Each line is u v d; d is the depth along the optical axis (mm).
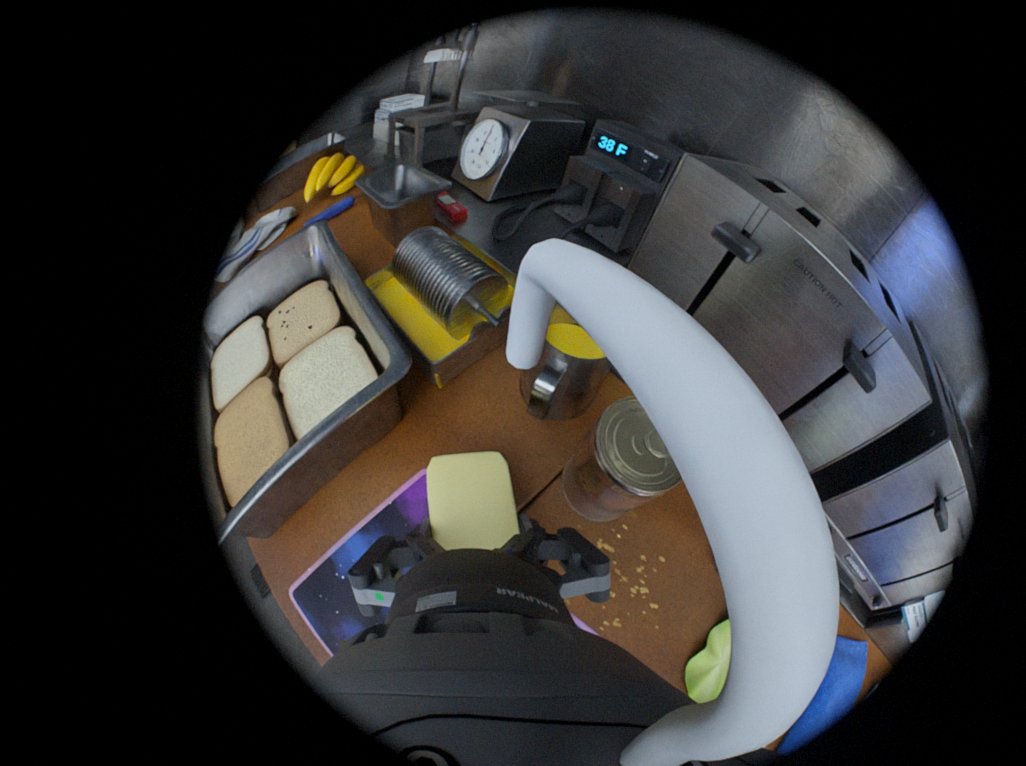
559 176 560
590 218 422
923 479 184
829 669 231
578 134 481
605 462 205
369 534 222
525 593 86
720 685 229
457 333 300
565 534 189
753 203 193
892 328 178
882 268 351
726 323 278
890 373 181
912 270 303
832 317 201
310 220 345
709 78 325
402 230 349
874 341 181
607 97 467
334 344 248
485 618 58
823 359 226
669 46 302
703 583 290
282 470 139
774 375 271
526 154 454
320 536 202
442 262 271
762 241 208
